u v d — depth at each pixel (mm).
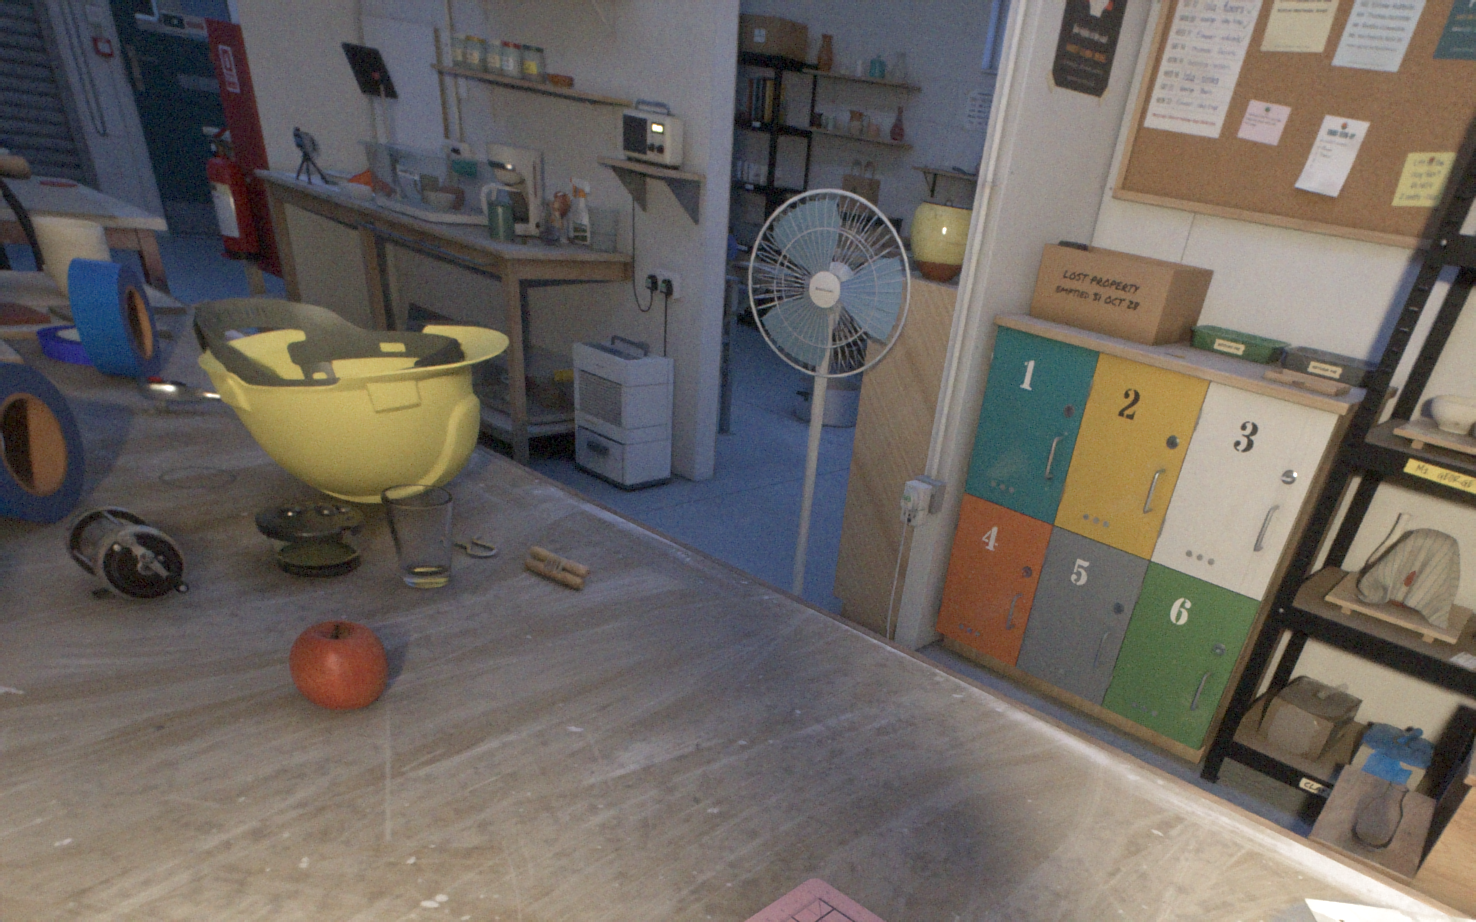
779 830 642
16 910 493
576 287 4088
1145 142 2511
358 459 923
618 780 663
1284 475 2182
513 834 599
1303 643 2729
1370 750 2382
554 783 649
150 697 665
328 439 904
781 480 4272
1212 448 2260
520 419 3770
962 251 2510
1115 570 2530
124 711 647
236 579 827
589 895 563
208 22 4123
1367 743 2404
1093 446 2441
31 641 701
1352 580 2420
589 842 603
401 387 889
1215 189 2451
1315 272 2393
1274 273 2449
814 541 3690
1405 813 2100
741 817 648
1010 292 2503
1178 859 680
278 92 4200
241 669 711
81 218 2395
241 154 4362
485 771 649
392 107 4372
